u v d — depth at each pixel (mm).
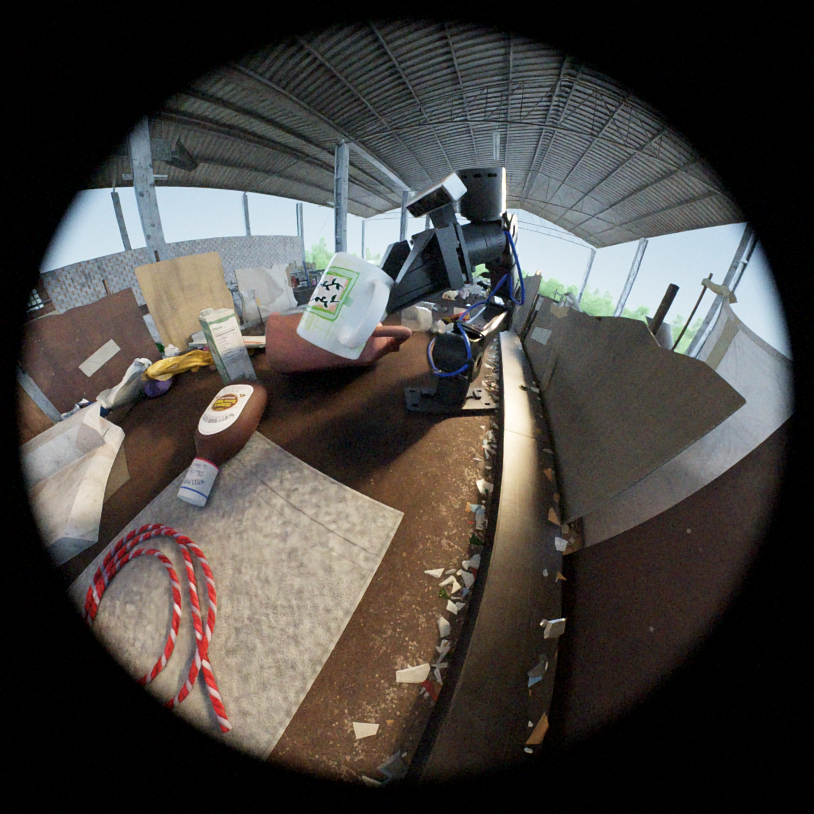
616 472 142
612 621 63
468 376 320
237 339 323
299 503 214
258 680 57
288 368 338
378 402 394
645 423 124
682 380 89
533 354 569
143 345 374
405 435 329
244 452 260
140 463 190
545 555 148
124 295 264
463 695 58
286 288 924
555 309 470
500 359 575
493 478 268
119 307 261
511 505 200
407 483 259
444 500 240
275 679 63
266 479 232
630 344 166
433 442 321
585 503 168
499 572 141
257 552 155
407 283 183
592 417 217
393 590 151
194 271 463
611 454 159
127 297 275
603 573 101
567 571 144
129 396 272
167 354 438
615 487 136
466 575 163
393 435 328
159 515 143
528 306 714
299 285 6725
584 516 848
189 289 473
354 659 93
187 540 130
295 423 330
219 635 76
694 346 3070
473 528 209
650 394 124
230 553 145
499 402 416
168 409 311
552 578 128
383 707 60
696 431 69
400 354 580
